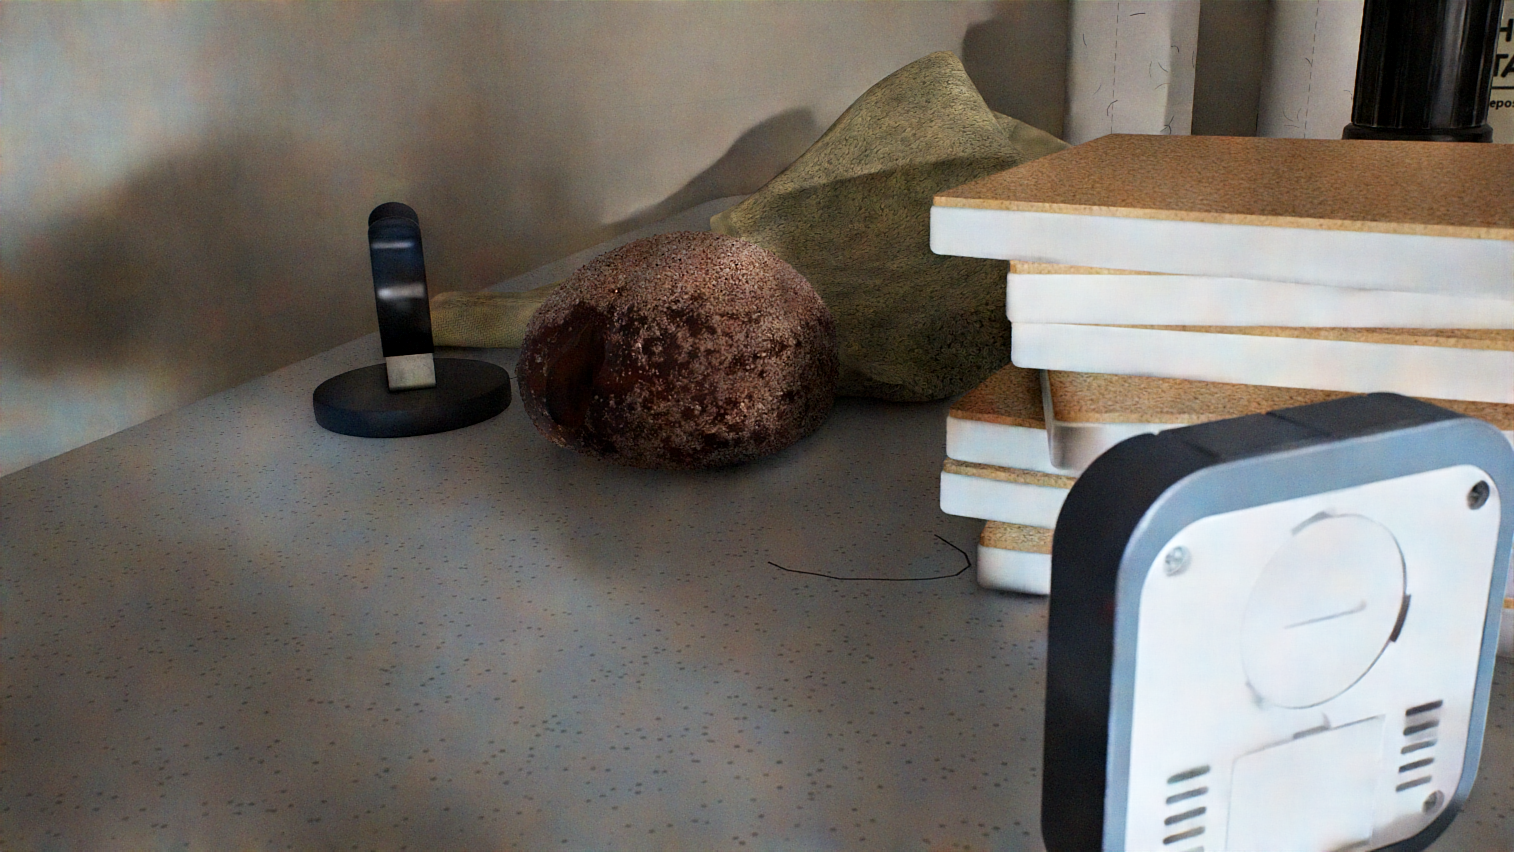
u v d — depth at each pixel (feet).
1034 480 0.802
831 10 2.453
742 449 0.996
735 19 2.522
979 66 2.390
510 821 0.596
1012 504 0.811
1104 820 0.478
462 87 2.772
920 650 0.737
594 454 1.016
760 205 1.533
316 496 0.996
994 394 0.848
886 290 1.277
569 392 0.981
